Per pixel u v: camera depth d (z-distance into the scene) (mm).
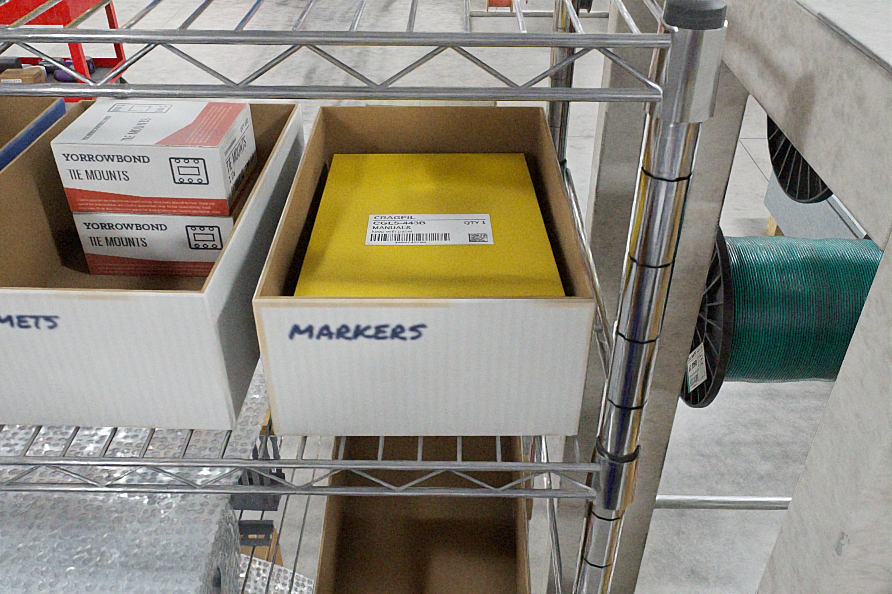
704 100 361
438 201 615
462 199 619
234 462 499
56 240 667
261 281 470
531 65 5115
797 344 1014
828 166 369
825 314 1005
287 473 2242
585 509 1317
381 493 513
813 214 2922
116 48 4508
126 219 634
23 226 617
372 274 514
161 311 466
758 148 4076
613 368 467
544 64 5132
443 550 861
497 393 496
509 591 830
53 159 659
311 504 2151
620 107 915
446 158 695
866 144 335
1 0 387
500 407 503
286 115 708
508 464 499
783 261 1028
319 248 546
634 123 926
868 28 353
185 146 596
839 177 358
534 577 1966
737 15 491
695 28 345
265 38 345
